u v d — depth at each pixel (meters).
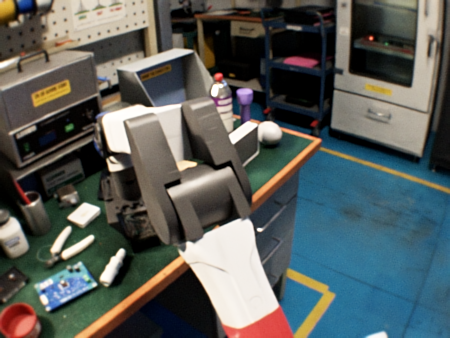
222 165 0.344
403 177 2.161
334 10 2.878
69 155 0.899
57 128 0.780
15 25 0.828
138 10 1.160
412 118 2.120
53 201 0.825
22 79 0.672
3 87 0.640
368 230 1.766
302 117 3.044
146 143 0.317
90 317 0.528
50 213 0.782
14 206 0.807
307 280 1.520
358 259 1.595
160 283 0.609
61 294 0.558
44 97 0.729
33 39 0.892
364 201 1.984
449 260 1.476
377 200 1.980
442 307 1.240
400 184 2.097
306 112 2.662
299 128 2.860
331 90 3.048
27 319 0.506
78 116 0.819
